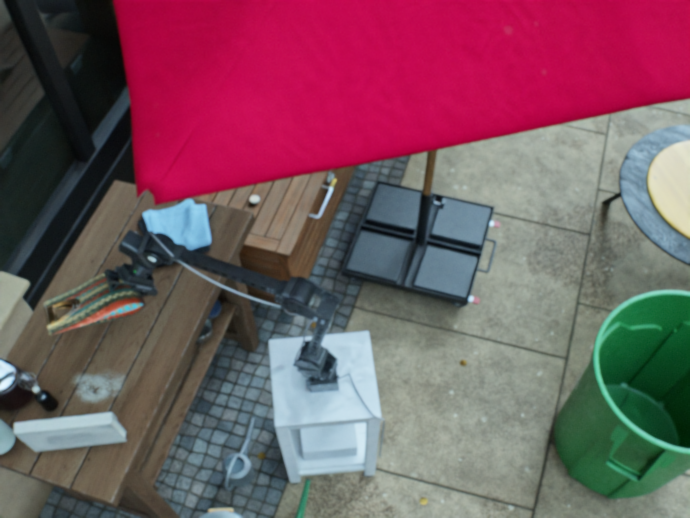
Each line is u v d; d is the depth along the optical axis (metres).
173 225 2.562
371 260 3.397
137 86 1.452
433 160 2.955
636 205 3.235
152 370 2.283
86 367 2.295
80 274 2.478
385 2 1.388
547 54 1.411
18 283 2.354
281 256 2.964
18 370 2.144
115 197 2.655
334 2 1.367
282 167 1.333
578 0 1.425
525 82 1.402
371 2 1.383
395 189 3.619
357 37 1.374
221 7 1.420
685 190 3.260
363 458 2.901
